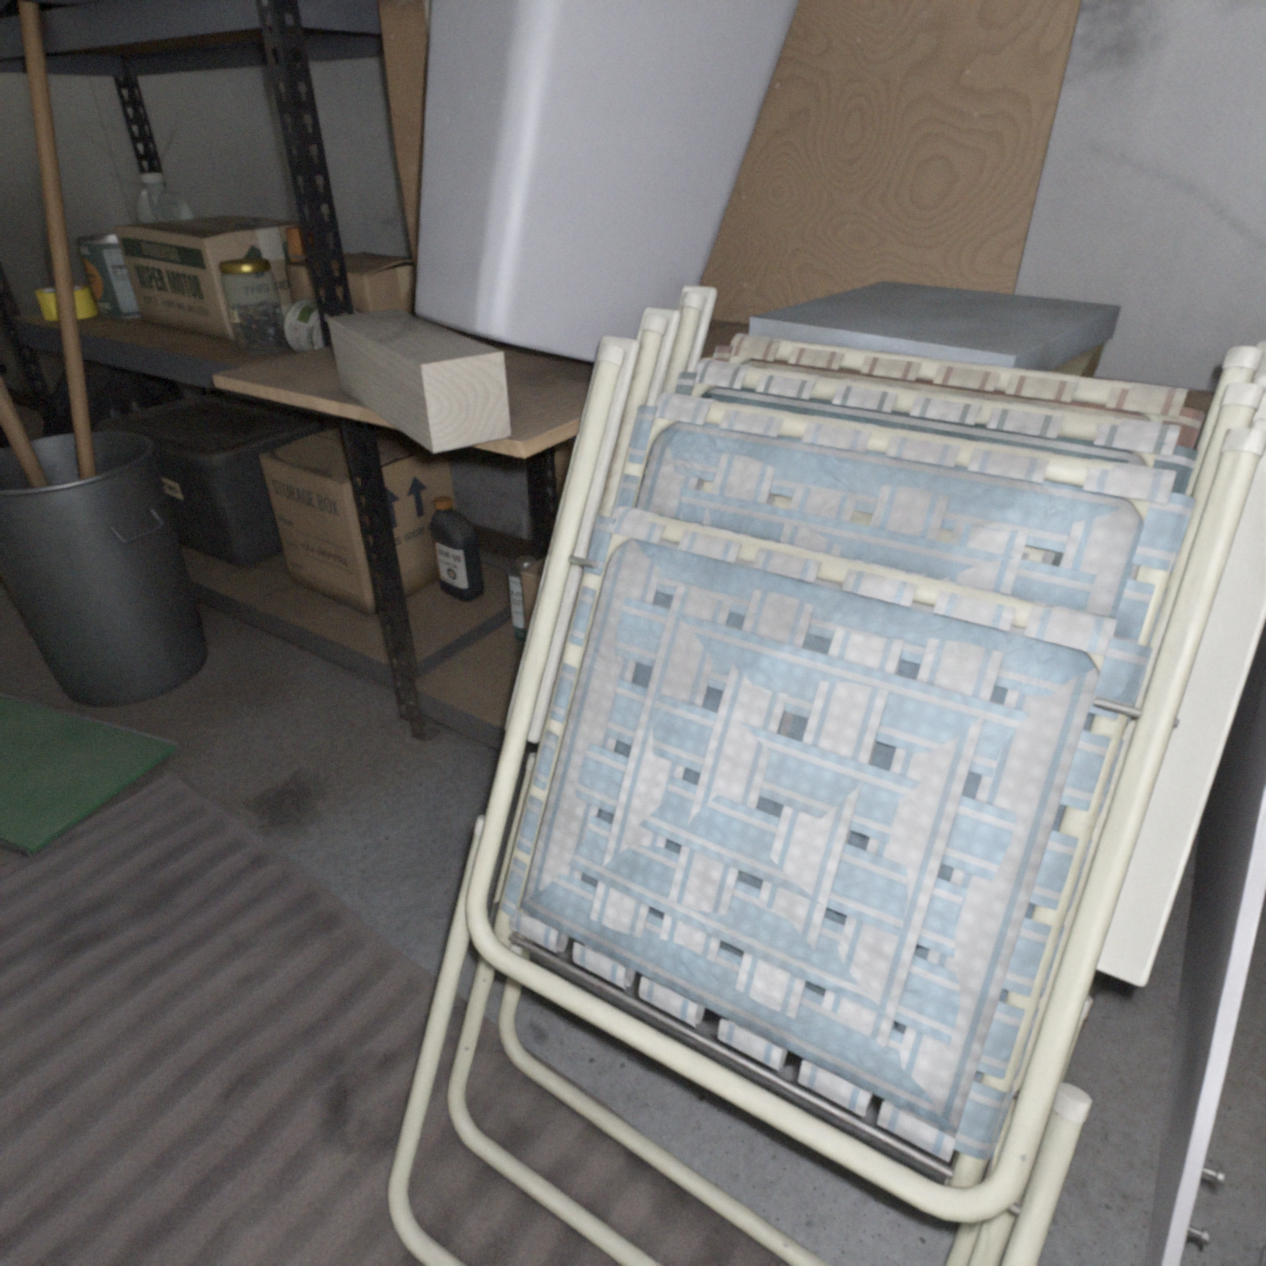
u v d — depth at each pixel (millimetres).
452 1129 1002
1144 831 624
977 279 1301
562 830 830
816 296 1447
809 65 1334
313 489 1749
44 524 1533
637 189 903
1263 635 849
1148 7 1128
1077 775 612
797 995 715
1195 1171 676
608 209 893
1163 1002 1138
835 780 702
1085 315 1030
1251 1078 1046
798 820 714
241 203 2343
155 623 1731
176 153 2410
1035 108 1189
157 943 1232
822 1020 707
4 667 1907
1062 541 664
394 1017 1128
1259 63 1091
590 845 814
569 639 818
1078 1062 1067
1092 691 628
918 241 1330
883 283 1258
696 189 950
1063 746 633
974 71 1215
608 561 817
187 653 1826
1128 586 624
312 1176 955
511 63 789
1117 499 649
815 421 743
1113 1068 1060
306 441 1879
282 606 1886
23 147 2833
